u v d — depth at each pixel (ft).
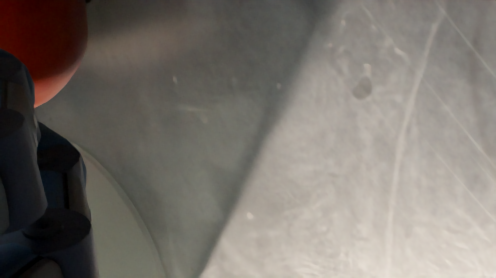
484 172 0.787
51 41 0.956
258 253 1.011
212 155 0.996
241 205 0.998
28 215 0.554
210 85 0.956
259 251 1.009
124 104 1.057
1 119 0.553
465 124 0.780
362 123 0.850
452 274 0.852
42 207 0.562
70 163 0.651
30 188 0.553
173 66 0.980
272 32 0.875
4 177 0.541
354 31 0.815
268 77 0.901
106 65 1.050
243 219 1.005
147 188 1.091
